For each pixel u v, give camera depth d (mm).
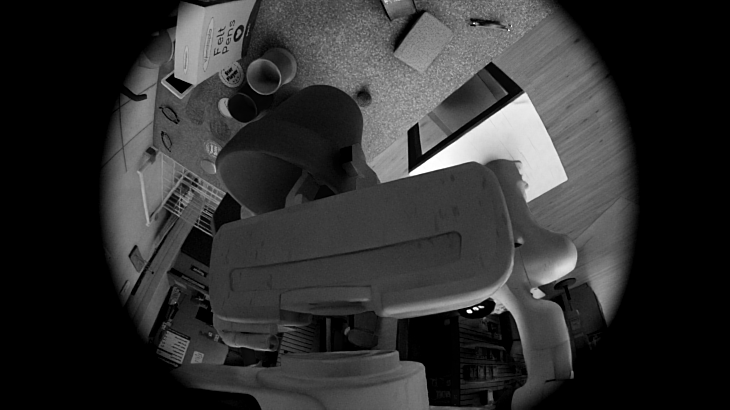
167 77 387
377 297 106
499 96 1132
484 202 111
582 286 3029
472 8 324
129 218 679
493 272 89
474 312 1723
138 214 753
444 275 99
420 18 331
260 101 451
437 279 97
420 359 4498
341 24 375
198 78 300
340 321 3791
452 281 92
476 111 1121
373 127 533
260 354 4060
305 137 169
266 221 151
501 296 485
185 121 551
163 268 1725
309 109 198
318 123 190
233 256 146
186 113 531
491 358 3797
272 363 3862
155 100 499
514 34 341
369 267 118
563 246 418
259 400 62
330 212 139
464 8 327
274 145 155
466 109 1123
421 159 756
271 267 136
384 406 70
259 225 152
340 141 198
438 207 120
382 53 411
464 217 113
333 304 110
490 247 97
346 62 430
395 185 135
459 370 3419
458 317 4135
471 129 629
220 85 473
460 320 4061
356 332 3300
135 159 547
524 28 328
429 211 121
